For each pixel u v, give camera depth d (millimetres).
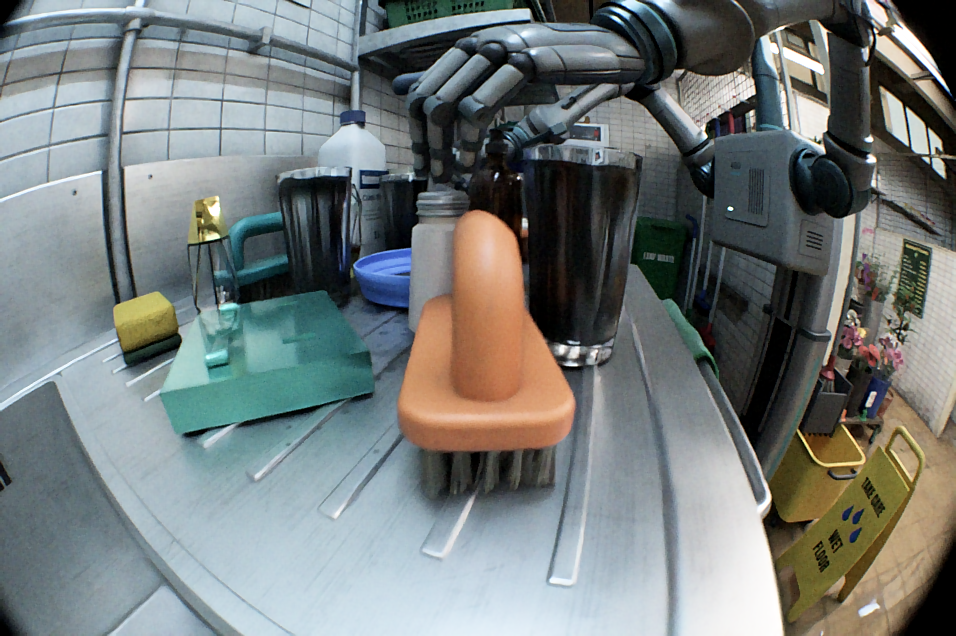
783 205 385
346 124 517
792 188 356
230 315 247
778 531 735
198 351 190
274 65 472
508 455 143
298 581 91
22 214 139
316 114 616
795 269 406
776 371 582
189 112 353
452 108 164
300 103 566
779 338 578
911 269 988
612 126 2389
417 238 254
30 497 117
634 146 2384
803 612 359
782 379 557
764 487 148
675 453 144
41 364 189
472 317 117
